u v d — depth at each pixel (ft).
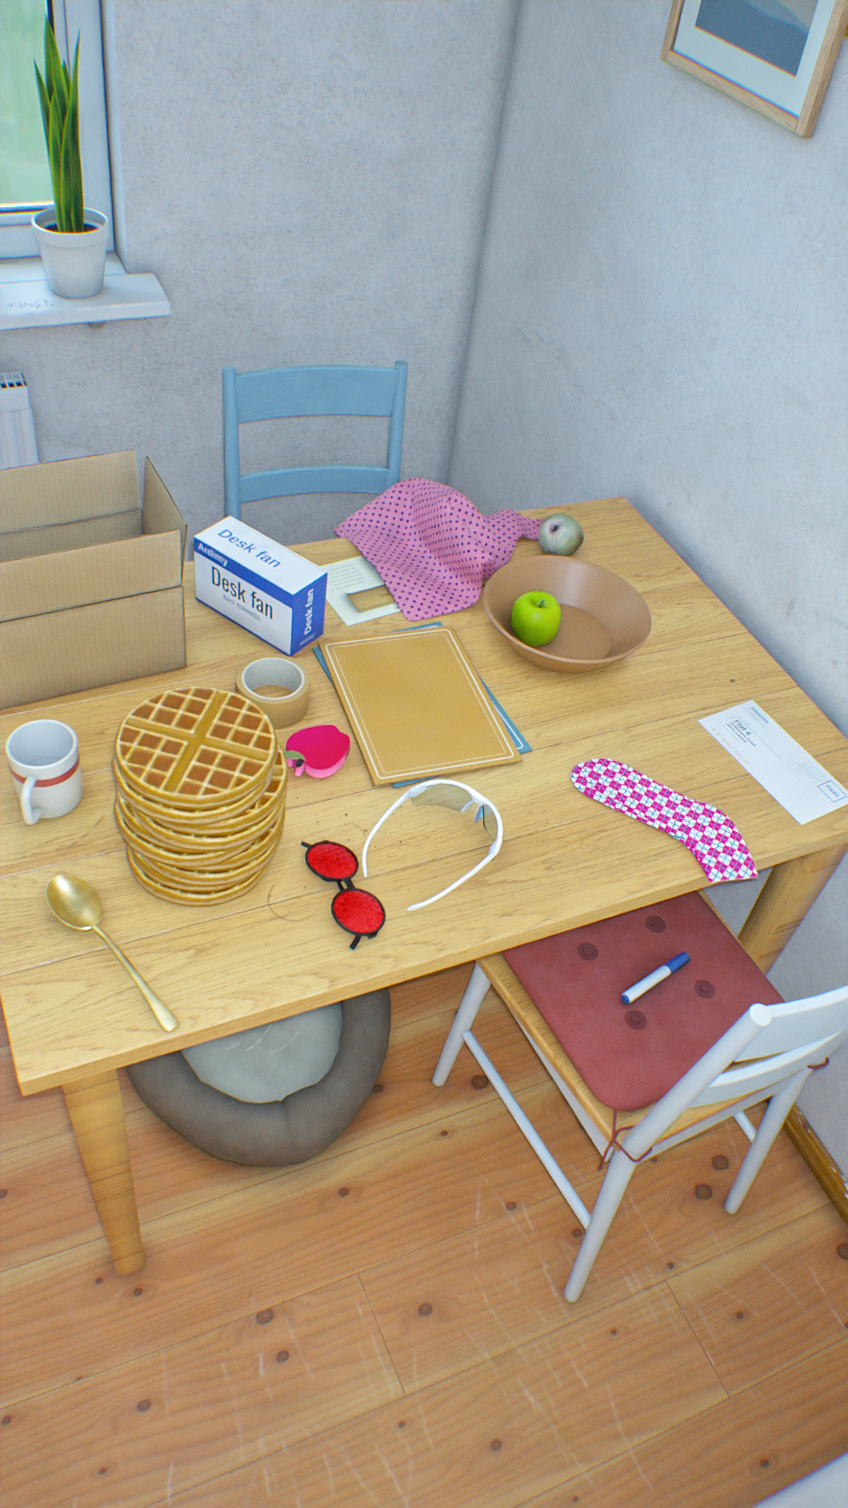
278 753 4.181
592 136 6.245
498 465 8.151
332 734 4.874
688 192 5.619
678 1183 6.225
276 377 6.514
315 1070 6.290
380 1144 6.189
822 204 4.834
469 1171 6.139
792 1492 3.602
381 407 6.821
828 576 5.321
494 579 5.573
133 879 4.289
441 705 5.135
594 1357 5.521
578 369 6.913
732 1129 6.496
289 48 6.278
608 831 4.751
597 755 5.068
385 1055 6.167
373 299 7.630
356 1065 5.977
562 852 4.640
